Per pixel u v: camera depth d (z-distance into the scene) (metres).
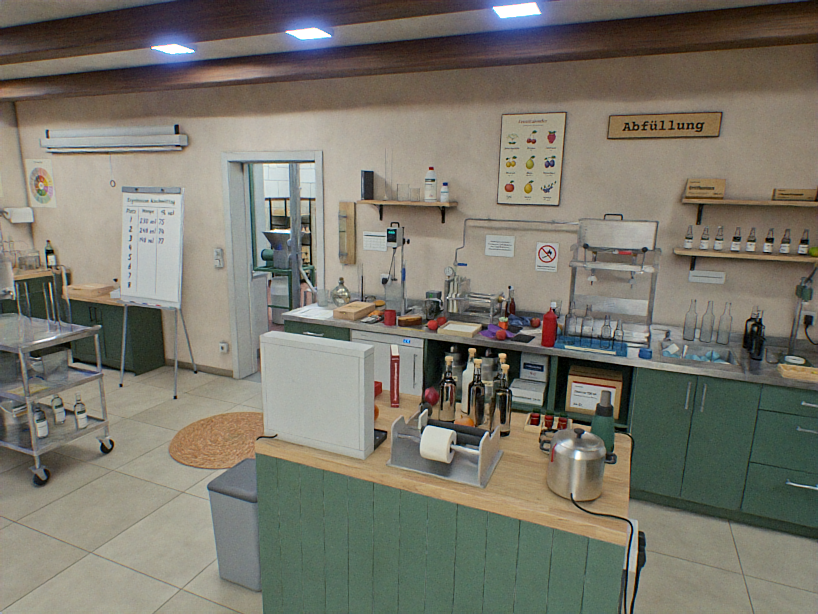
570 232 3.641
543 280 3.777
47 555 2.635
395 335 3.597
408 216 4.089
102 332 5.190
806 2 2.480
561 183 3.602
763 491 2.865
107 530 2.833
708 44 2.677
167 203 4.477
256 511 2.313
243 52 3.629
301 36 3.109
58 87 4.509
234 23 2.525
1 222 5.605
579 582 1.532
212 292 5.026
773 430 2.789
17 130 5.656
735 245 3.177
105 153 5.224
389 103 3.973
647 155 3.366
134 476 3.363
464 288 3.672
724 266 3.317
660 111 3.291
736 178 3.202
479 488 1.653
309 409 1.861
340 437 1.832
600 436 1.806
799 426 2.739
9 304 5.248
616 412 3.190
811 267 3.141
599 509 1.555
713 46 2.712
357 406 1.778
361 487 1.777
